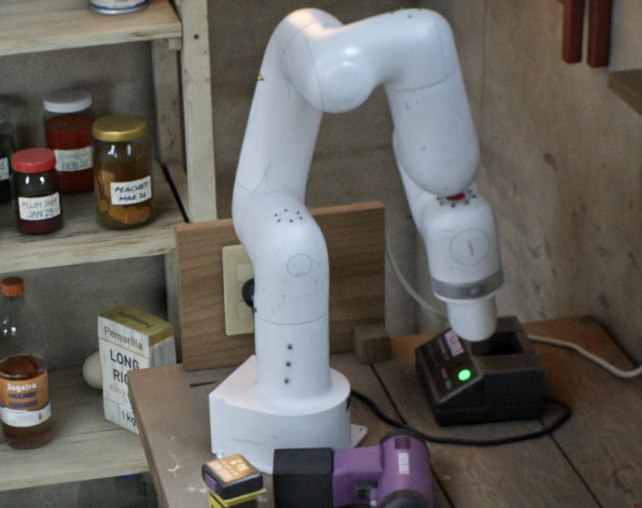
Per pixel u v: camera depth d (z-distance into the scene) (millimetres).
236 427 2022
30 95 2954
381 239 2199
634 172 2138
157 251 2706
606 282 2271
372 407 2128
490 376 2050
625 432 2044
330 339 2251
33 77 2941
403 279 2230
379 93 3026
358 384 2188
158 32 2559
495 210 2684
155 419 2148
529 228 2541
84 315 3138
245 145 2019
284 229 1925
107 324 2900
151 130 3005
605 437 2038
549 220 2454
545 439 2043
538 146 2462
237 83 2988
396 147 1963
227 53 2963
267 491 1989
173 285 3083
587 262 2329
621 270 2216
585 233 2324
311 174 3075
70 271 3099
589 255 2319
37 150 2751
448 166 1901
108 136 2687
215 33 2946
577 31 2176
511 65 2532
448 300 1992
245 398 2023
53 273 3097
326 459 1942
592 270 2315
